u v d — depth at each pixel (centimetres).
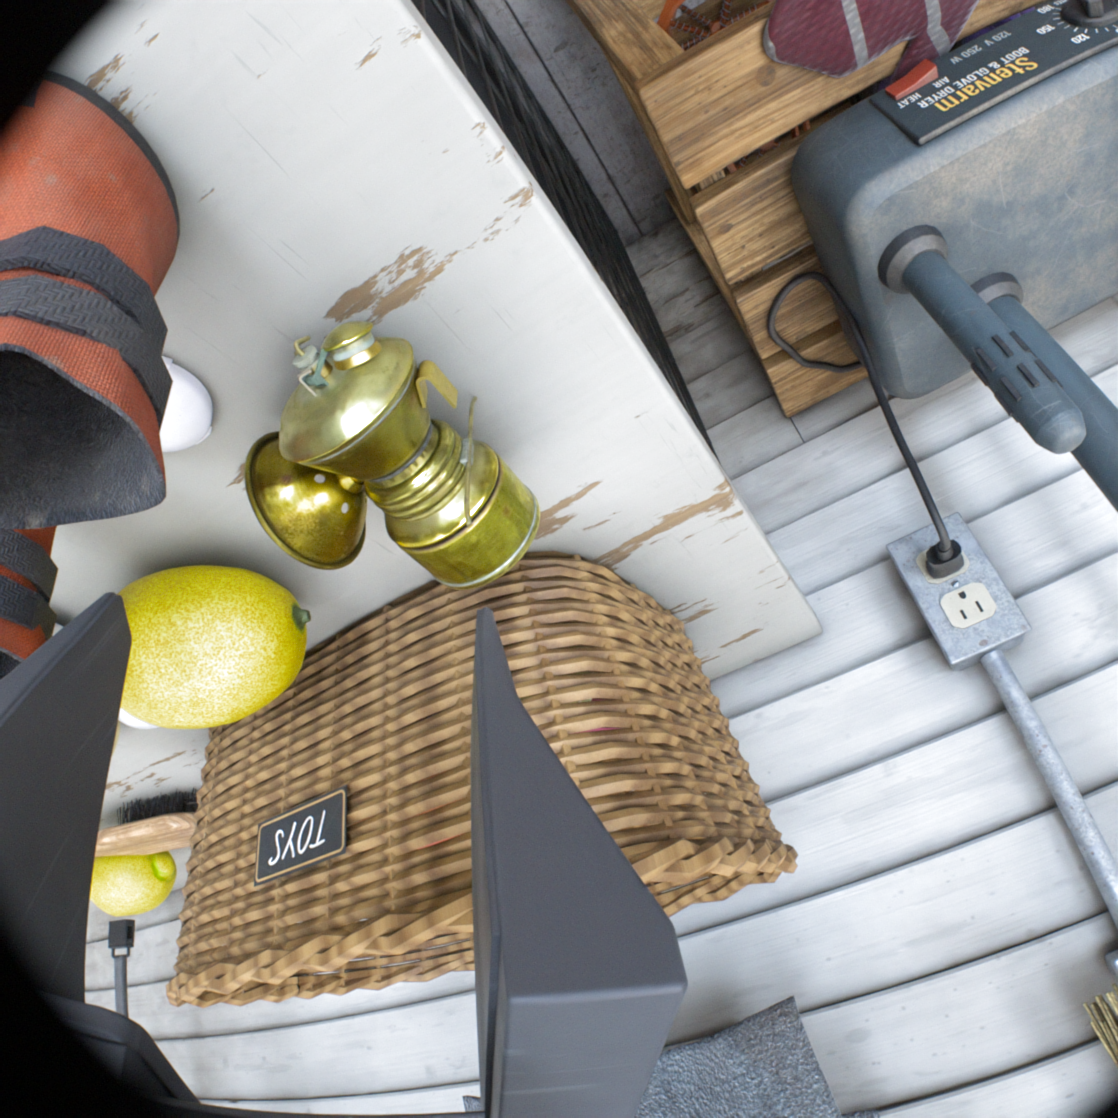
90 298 11.4
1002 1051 37.1
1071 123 34.4
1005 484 53.4
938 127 34.5
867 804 47.6
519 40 66.5
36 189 11.5
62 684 9.8
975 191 37.2
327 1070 57.0
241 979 27.1
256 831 31.5
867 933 43.8
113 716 11.4
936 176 35.9
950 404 58.6
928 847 44.9
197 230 17.3
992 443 55.1
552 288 22.0
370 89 15.7
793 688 54.5
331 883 27.3
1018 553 50.4
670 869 24.3
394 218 18.7
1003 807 43.7
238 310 19.6
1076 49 32.0
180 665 24.3
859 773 48.6
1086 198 39.2
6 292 10.5
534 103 69.8
